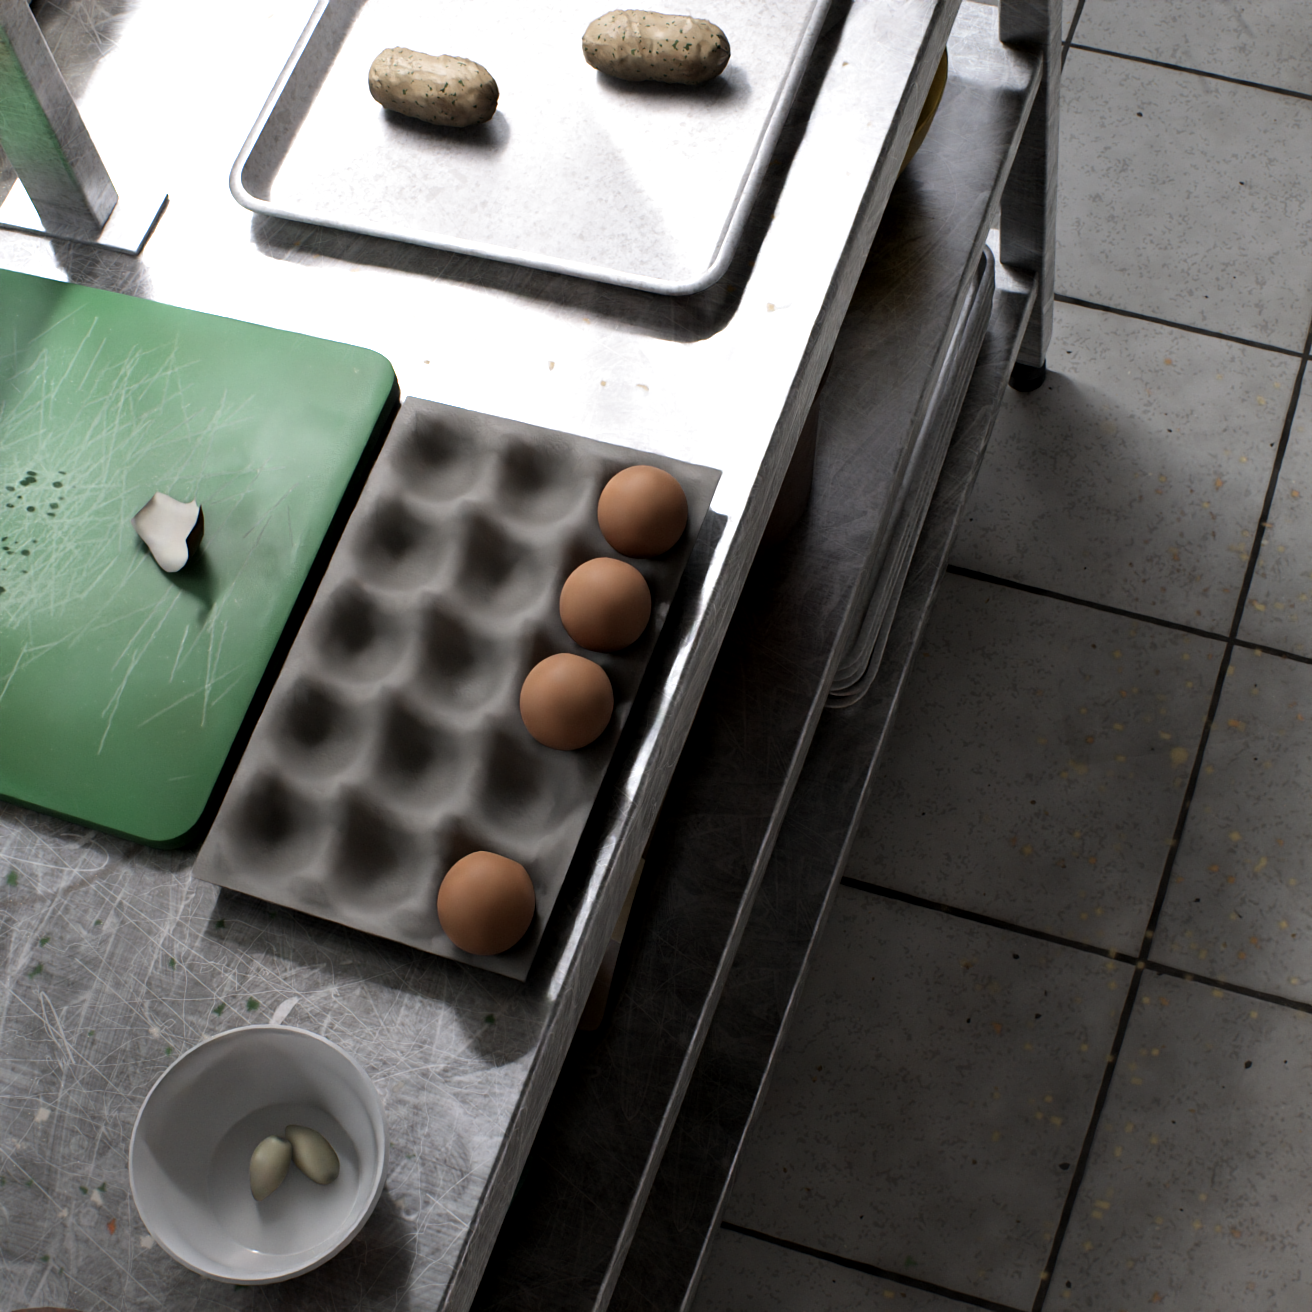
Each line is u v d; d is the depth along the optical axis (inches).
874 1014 76.05
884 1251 72.57
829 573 62.23
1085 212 88.99
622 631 41.83
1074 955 76.15
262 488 45.48
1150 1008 75.06
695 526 43.72
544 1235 55.26
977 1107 74.29
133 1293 39.18
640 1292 65.39
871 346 65.22
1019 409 85.44
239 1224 39.34
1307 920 75.73
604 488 43.13
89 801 42.90
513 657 42.98
